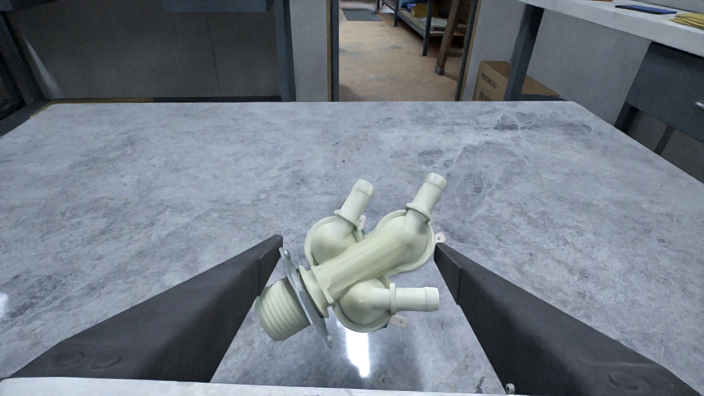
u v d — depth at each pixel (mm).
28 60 2135
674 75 682
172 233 325
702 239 342
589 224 355
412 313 263
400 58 3883
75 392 50
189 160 430
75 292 268
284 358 232
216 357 105
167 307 92
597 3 899
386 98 2878
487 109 596
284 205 364
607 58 1580
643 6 845
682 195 404
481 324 125
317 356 234
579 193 400
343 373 225
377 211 361
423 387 219
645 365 75
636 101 767
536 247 325
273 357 232
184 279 282
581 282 293
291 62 2246
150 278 282
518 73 1262
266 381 219
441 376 225
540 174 431
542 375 85
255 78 2345
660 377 70
